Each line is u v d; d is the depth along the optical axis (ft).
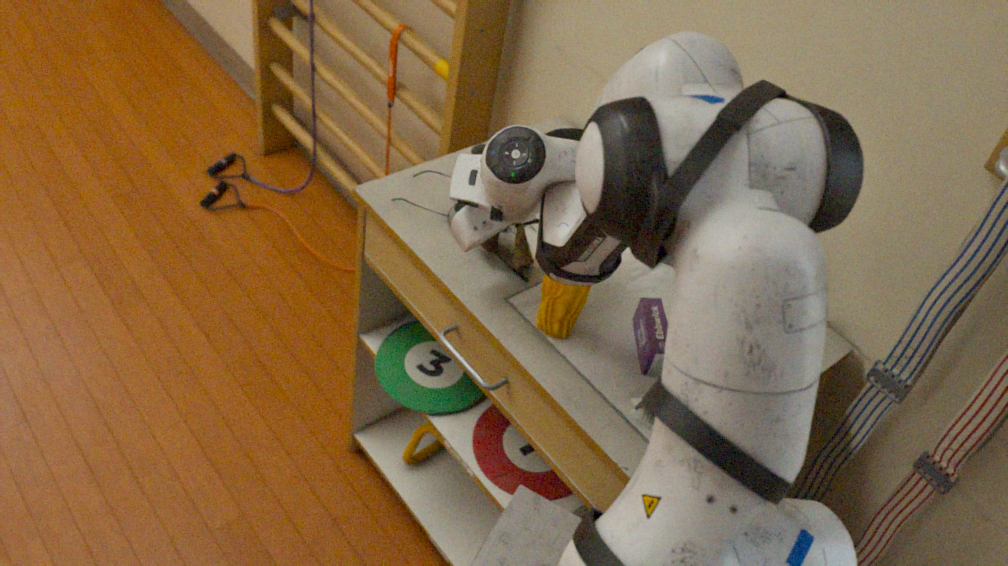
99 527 5.620
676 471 1.978
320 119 7.587
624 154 1.924
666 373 2.000
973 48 3.380
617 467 3.579
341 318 7.309
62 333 6.719
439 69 5.839
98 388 6.410
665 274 4.491
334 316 7.313
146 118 8.870
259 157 8.701
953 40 3.436
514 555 3.365
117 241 7.539
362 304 5.226
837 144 2.000
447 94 5.698
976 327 3.817
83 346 6.664
